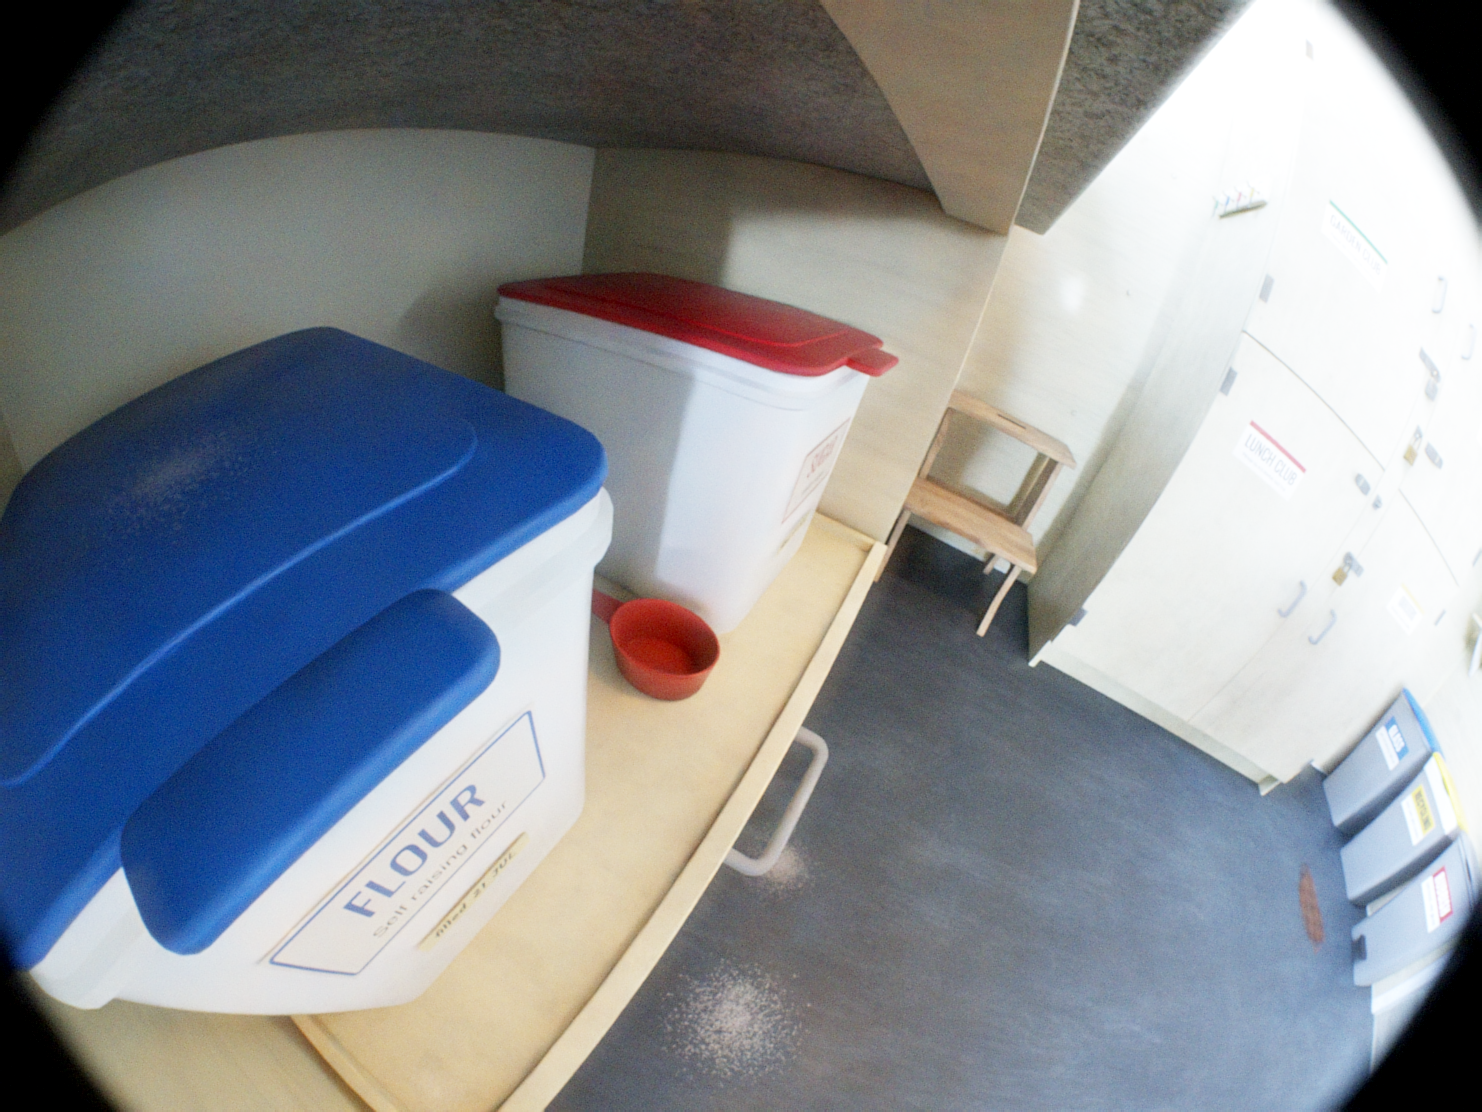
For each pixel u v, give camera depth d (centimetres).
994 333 112.7
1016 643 118.3
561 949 21.1
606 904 23.9
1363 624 46.2
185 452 9.3
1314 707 61.4
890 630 113.1
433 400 14.7
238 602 6.6
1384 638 41.1
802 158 37.7
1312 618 57.7
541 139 40.9
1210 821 74.5
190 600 5.9
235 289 22.2
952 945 56.4
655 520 37.7
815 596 50.1
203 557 6.8
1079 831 74.2
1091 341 98.6
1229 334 54.1
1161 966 46.8
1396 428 27.8
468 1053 14.4
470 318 48.7
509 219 45.0
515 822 18.3
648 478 35.6
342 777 5.2
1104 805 79.4
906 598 124.2
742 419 28.8
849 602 48.2
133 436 9.2
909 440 51.3
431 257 39.4
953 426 132.9
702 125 30.7
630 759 32.2
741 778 32.8
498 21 9.9
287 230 23.8
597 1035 16.7
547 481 12.0
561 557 12.4
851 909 61.0
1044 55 5.6
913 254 40.4
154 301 15.3
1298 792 79.8
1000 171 17.0
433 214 36.4
